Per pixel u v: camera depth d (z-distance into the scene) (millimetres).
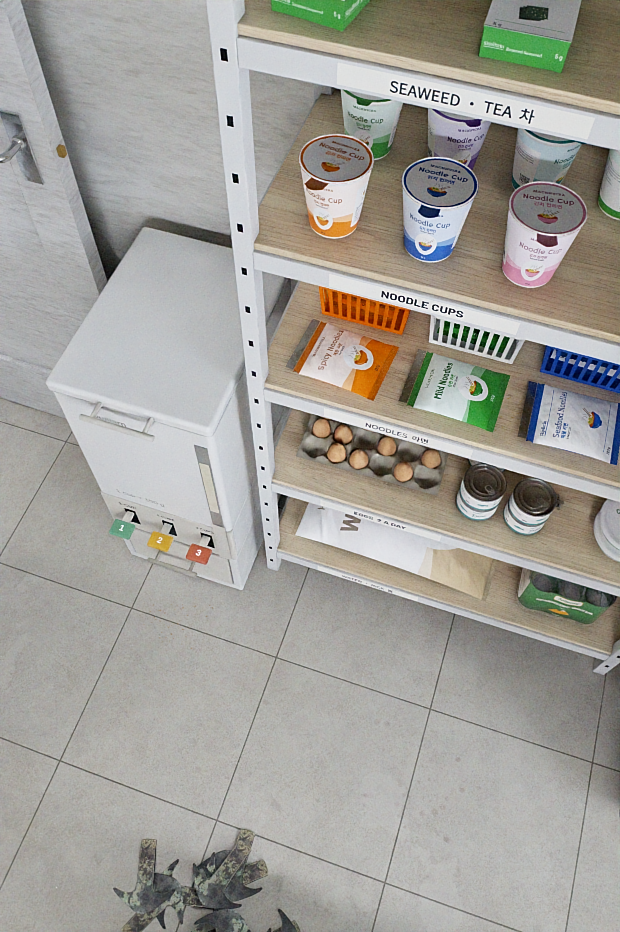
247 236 1014
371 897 1656
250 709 1855
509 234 943
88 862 1683
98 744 1809
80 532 2084
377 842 1711
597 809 1749
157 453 1454
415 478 1576
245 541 1843
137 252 1511
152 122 1397
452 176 946
